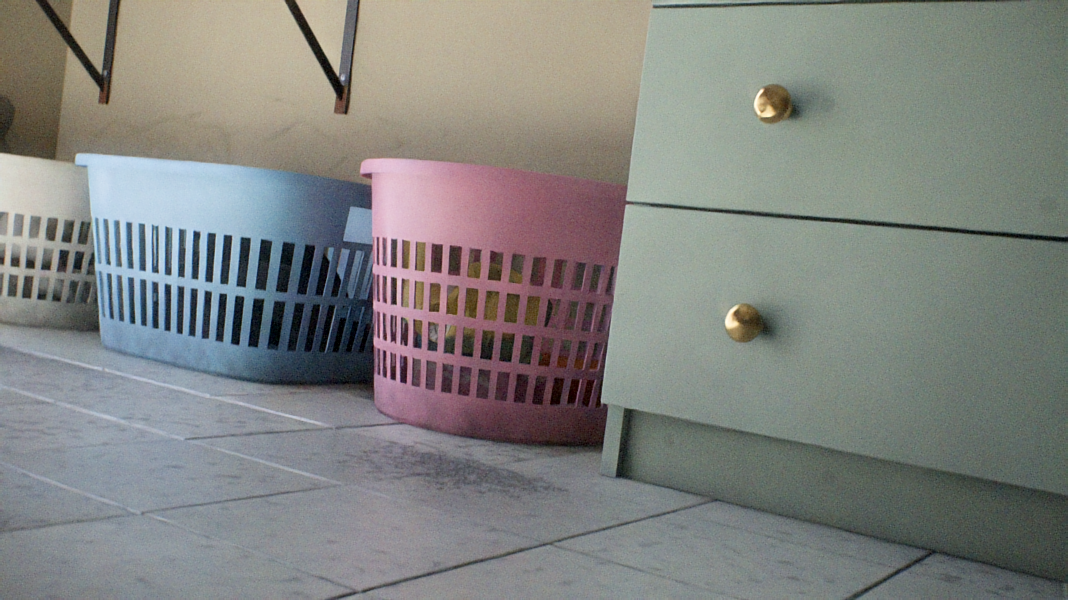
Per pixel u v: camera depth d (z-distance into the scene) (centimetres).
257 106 196.8
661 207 110.3
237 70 199.9
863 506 97.4
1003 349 88.6
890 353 93.4
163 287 151.2
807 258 97.6
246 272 151.5
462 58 172.5
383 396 130.2
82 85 224.6
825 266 96.7
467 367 128.3
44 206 172.3
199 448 98.5
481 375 125.6
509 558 75.0
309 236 142.8
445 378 127.3
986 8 90.2
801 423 97.4
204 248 145.8
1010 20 89.2
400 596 63.8
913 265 92.6
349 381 156.2
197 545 68.9
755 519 98.1
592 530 86.1
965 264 90.4
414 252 123.5
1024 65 88.5
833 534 95.9
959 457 90.1
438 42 175.2
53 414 106.3
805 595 74.9
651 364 105.5
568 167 161.3
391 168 123.2
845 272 95.7
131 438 99.4
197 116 205.3
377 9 182.3
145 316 173.1
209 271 155.6
